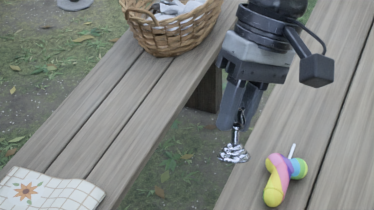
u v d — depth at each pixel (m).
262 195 0.914
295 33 0.568
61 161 1.400
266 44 0.580
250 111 0.637
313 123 1.034
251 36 0.582
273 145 0.996
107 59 1.702
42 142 1.450
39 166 1.389
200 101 2.162
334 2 1.331
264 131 1.022
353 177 0.938
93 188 1.299
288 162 0.921
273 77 0.617
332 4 1.325
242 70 0.588
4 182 1.351
